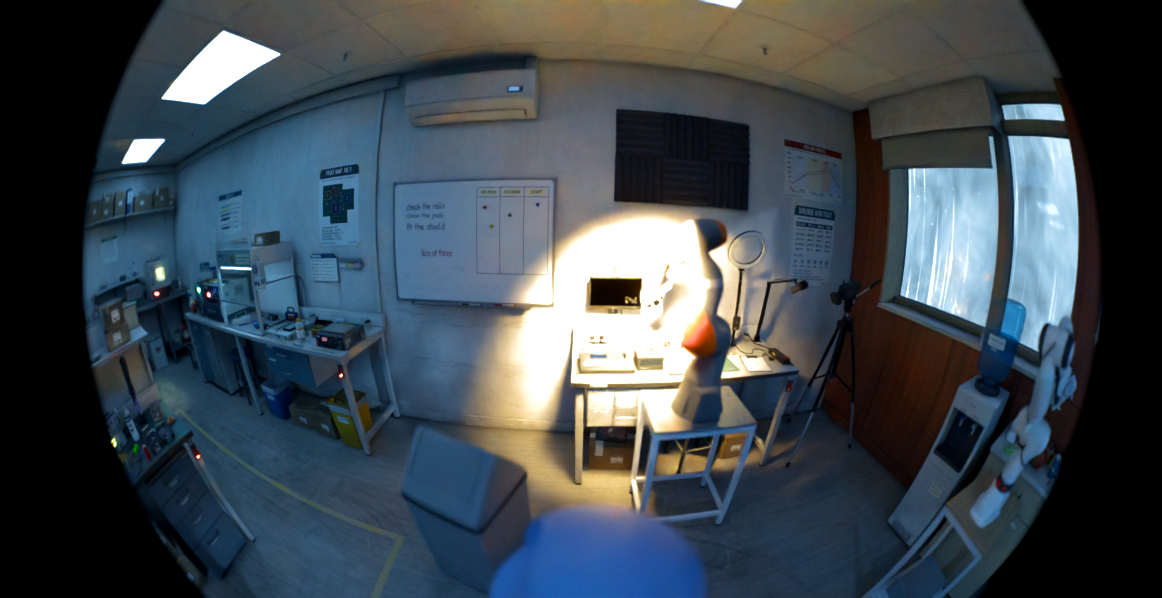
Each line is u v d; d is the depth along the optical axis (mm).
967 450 686
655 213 2162
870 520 1094
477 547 856
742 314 2306
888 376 1728
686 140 2073
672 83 2013
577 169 2096
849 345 2242
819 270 2274
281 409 1779
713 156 2081
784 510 1431
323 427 1793
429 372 2296
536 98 1909
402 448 1940
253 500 885
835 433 2072
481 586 949
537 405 2366
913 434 1330
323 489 1305
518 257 2159
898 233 1844
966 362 1011
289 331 1699
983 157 826
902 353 1623
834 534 1114
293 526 905
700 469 1939
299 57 1184
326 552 862
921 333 1461
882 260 1908
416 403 2340
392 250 2132
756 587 937
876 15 771
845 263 2280
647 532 495
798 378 2435
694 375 1385
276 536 756
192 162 1771
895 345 1707
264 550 599
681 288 2254
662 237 2190
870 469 1537
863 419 1902
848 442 1915
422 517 919
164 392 1039
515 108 1887
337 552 901
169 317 1758
